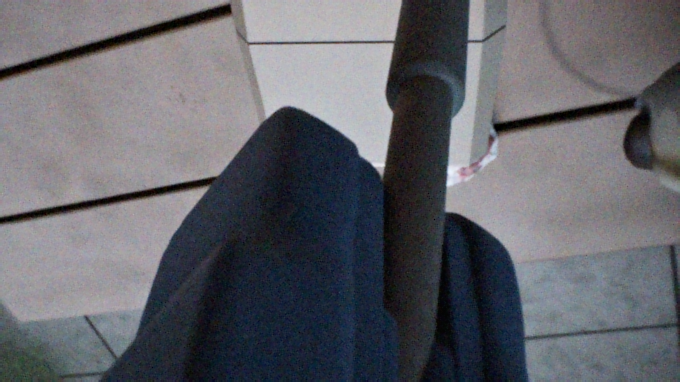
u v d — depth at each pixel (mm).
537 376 1620
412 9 98
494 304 69
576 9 327
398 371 57
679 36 325
